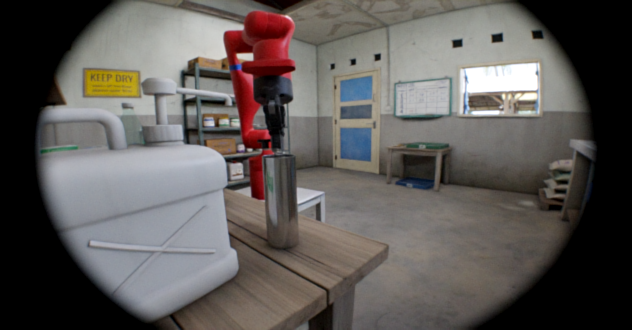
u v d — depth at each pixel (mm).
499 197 2404
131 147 244
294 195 353
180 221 220
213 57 2918
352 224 1877
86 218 150
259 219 475
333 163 4327
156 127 246
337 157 4264
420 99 3143
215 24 2862
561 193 1887
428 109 3093
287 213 347
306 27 3359
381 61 3438
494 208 2093
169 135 254
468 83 3144
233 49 709
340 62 3920
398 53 3247
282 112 434
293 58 3859
